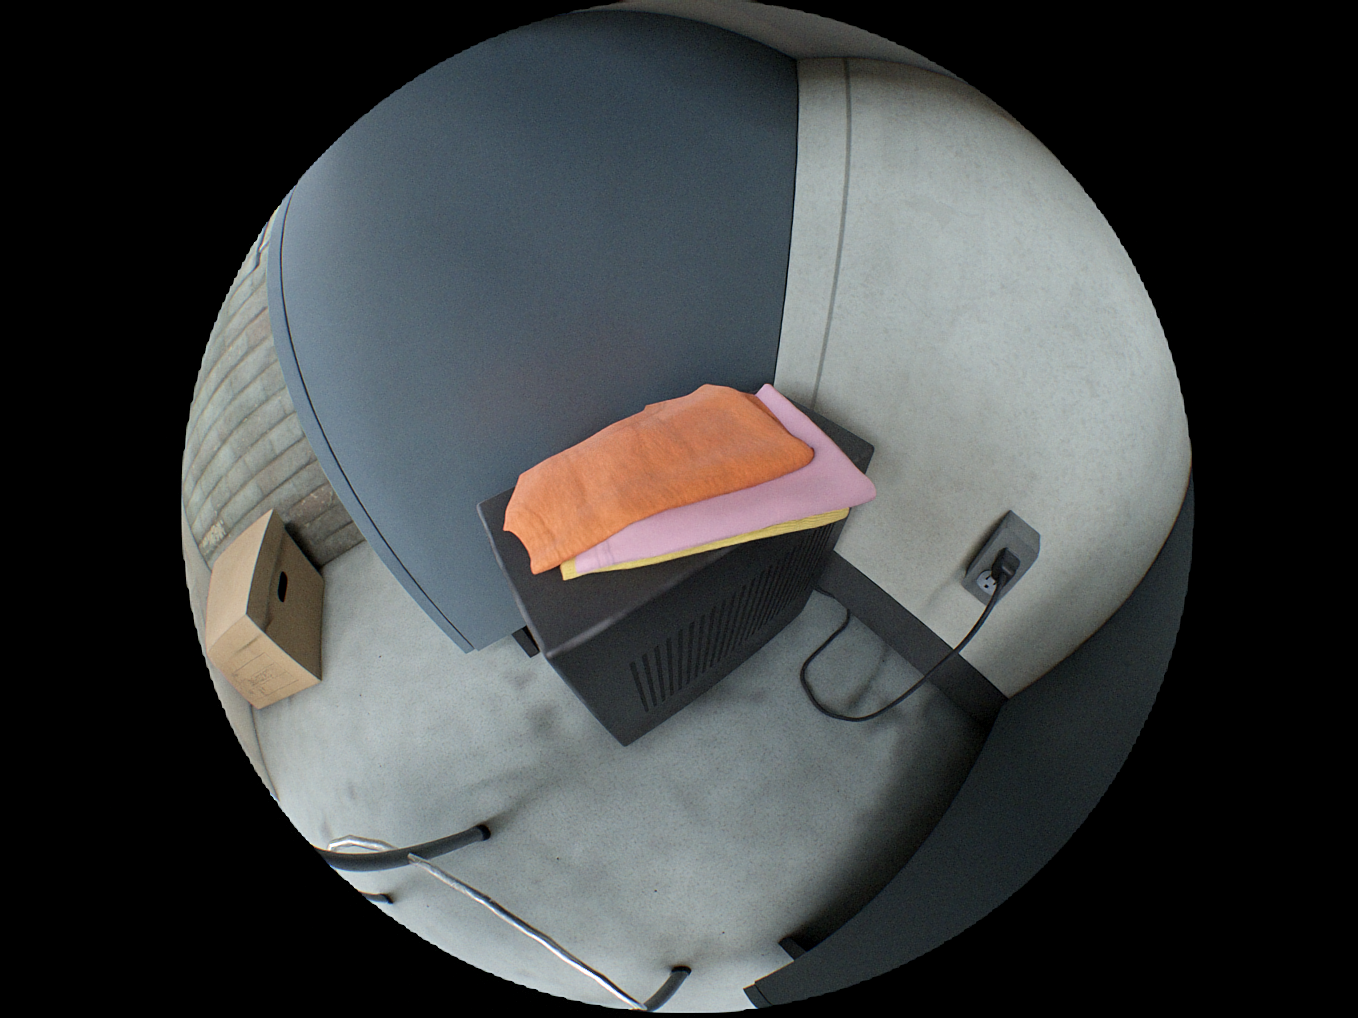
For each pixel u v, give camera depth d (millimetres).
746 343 452
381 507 255
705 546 243
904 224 259
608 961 154
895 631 529
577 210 225
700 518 236
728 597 310
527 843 304
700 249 322
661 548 226
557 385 323
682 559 247
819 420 394
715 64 152
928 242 251
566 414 349
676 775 410
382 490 249
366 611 543
